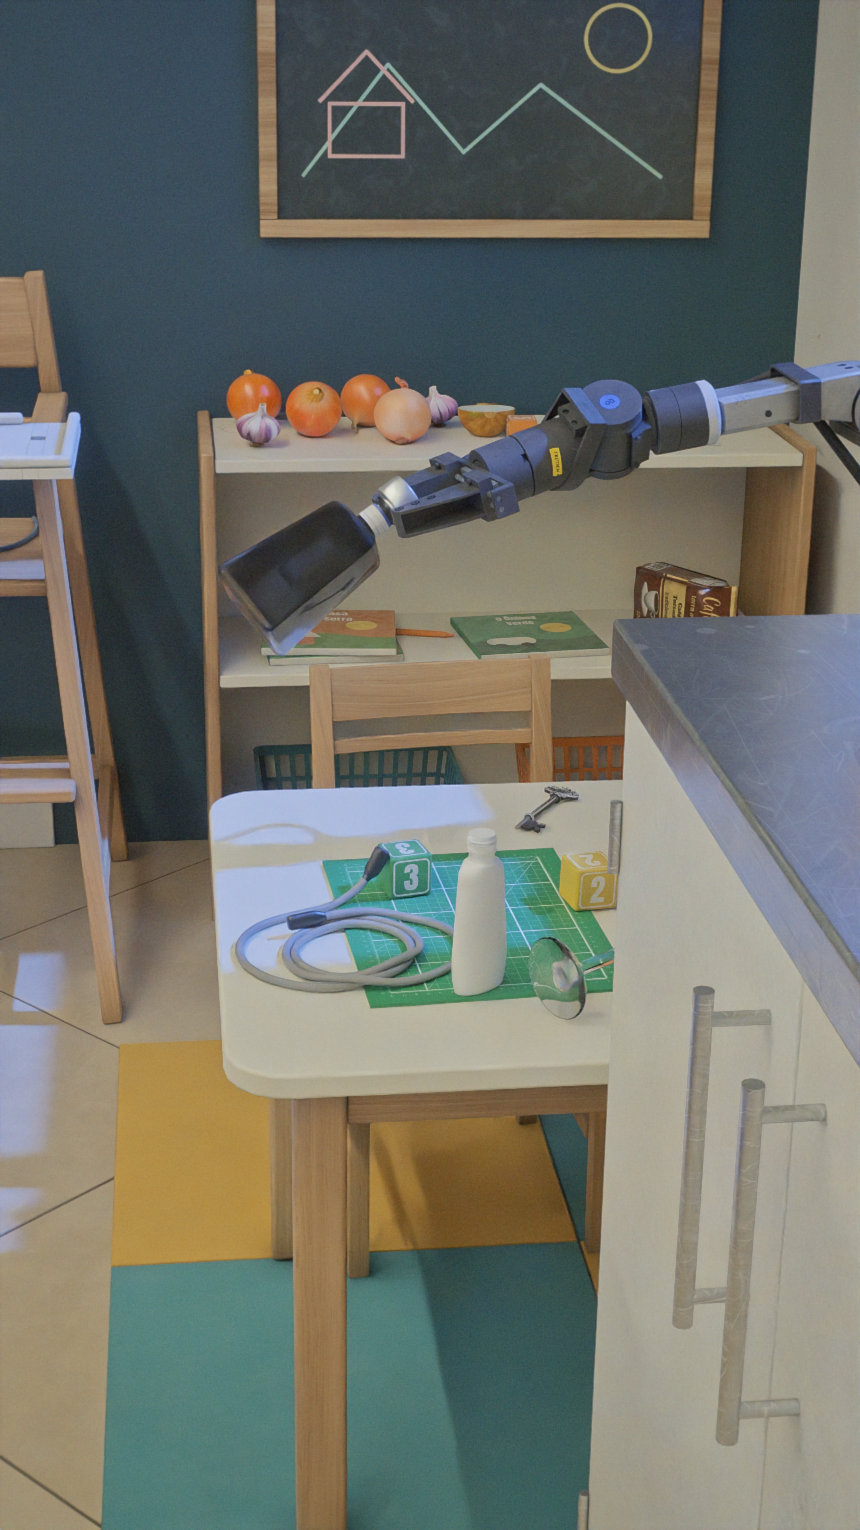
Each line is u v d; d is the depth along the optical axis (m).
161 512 3.171
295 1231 1.720
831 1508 0.973
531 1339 2.139
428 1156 2.465
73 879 3.209
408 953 1.772
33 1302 2.194
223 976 1.766
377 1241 2.299
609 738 3.303
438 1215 2.349
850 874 0.980
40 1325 2.158
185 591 3.217
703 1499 1.223
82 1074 2.646
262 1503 1.904
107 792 3.089
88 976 2.902
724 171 3.095
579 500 3.219
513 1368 2.094
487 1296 2.207
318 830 2.067
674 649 1.302
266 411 3.015
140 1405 2.032
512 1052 1.649
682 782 1.185
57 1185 2.405
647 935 1.329
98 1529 1.877
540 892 1.928
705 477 3.230
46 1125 2.529
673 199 3.090
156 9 2.926
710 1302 1.105
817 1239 0.983
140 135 2.981
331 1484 1.806
